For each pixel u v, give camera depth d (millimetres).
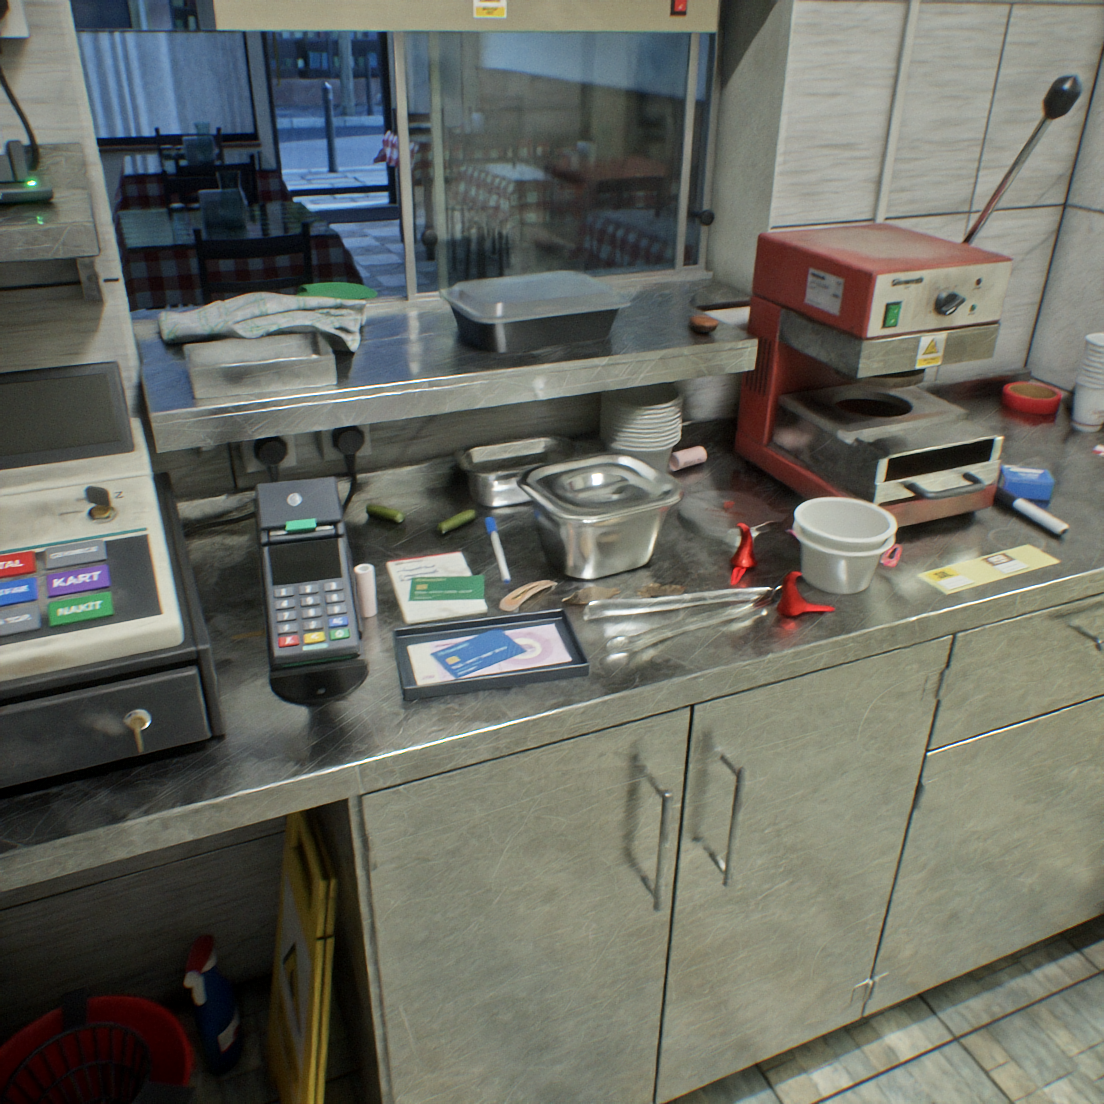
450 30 1155
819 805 1245
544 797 1042
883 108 1473
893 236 1342
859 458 1259
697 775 1126
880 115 1476
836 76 1419
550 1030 1229
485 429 1445
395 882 1011
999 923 1583
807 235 1341
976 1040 1657
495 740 952
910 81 1471
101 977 1608
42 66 1045
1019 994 1735
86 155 1096
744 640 1080
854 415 1327
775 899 1299
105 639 846
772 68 1410
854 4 1381
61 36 1040
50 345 1166
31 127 1019
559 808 1059
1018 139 1597
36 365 1169
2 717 812
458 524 1294
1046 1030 1675
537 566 1218
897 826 1338
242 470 1326
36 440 1007
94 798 854
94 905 1540
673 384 1541
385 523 1315
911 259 1218
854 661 1151
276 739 926
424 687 977
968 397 1757
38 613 851
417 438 1408
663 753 1086
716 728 1103
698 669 1032
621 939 1205
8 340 1146
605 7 1213
